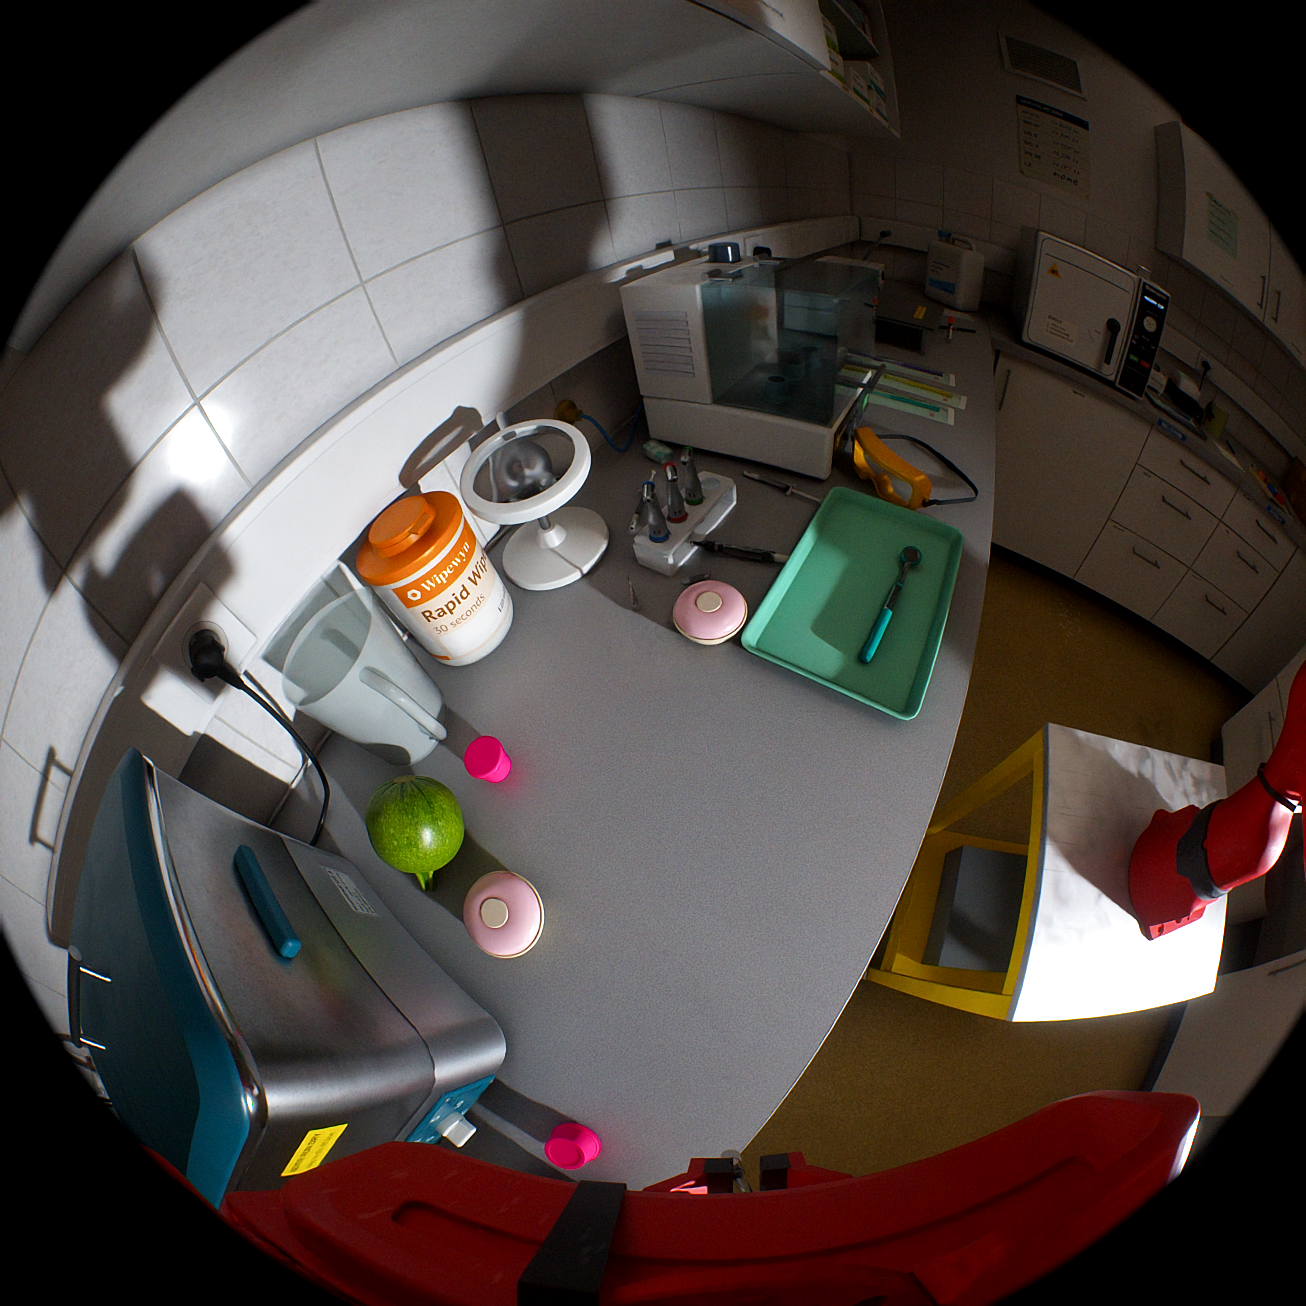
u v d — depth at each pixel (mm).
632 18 106
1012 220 851
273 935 150
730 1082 230
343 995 160
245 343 215
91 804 135
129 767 129
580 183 409
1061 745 448
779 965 282
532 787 394
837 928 291
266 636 318
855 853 323
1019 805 1063
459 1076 184
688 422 610
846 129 578
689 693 429
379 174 213
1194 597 947
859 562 490
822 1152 605
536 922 303
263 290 200
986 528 500
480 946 291
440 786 346
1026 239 752
